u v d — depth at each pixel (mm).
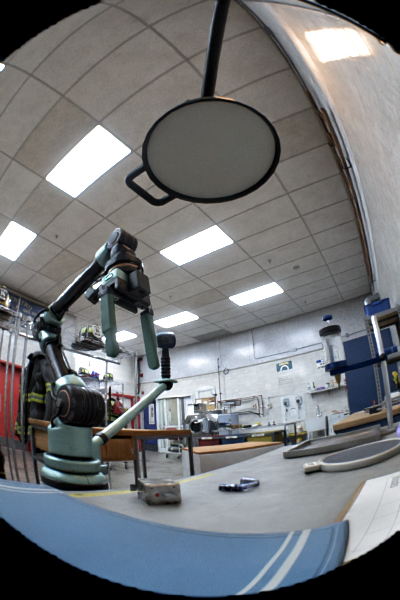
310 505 208
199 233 4656
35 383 1881
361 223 3058
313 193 3887
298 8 527
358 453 368
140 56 1942
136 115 2635
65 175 3256
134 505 252
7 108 1998
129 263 477
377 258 3126
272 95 2471
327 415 6668
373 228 2563
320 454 536
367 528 96
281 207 4171
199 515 224
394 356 2139
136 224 4340
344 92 1059
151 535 155
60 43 1454
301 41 1033
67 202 3708
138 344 9935
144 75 2173
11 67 1399
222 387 8887
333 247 5176
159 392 839
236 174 378
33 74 1722
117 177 3442
